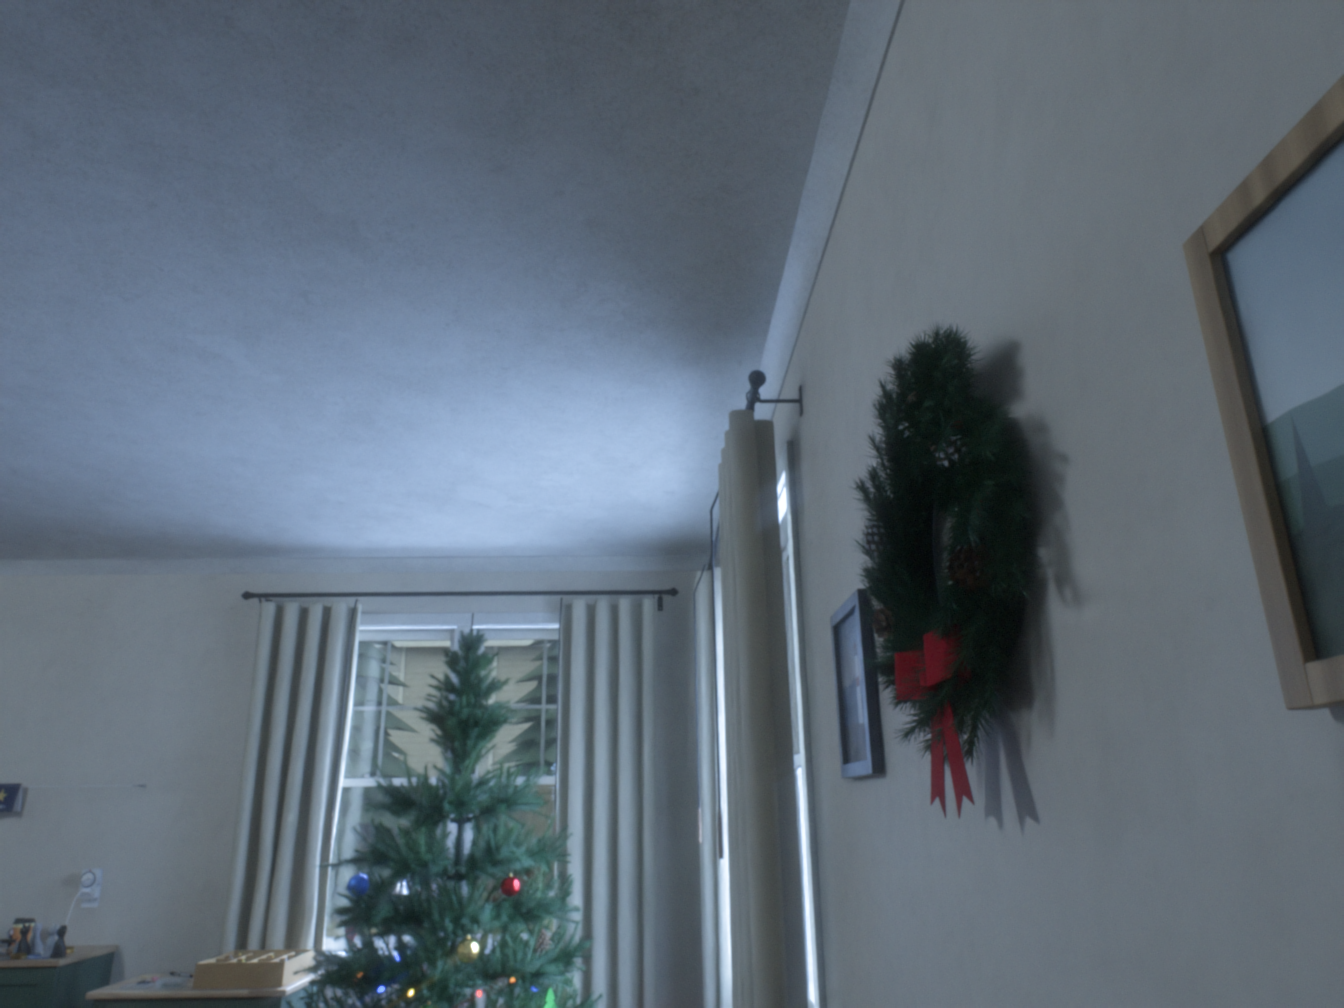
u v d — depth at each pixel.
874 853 1.480
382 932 2.758
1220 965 0.582
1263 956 0.541
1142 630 0.672
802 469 2.147
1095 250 0.739
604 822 3.827
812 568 2.024
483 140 1.621
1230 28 0.567
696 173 1.712
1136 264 0.677
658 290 2.098
